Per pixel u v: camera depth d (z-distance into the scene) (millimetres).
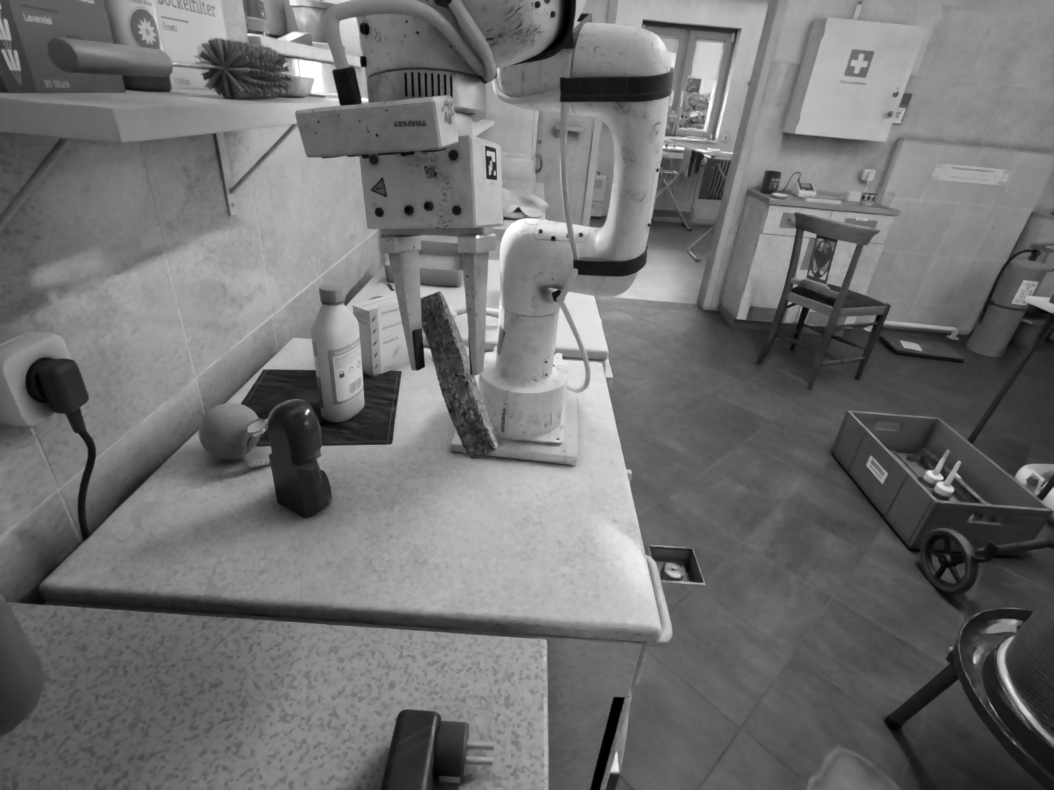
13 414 463
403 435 765
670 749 1245
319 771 374
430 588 536
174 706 404
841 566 1805
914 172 3477
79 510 548
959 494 2159
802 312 3317
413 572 552
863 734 1313
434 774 358
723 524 1941
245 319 906
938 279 3808
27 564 529
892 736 1315
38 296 517
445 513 632
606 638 522
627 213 577
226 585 520
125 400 643
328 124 309
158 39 494
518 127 2749
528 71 530
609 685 558
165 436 722
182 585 515
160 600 507
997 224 3622
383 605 514
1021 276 3417
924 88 3312
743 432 2515
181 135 369
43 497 541
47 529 548
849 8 3127
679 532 1886
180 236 720
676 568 1758
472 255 376
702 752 1245
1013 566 1873
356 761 381
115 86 435
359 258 1492
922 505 1850
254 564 544
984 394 3106
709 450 2358
